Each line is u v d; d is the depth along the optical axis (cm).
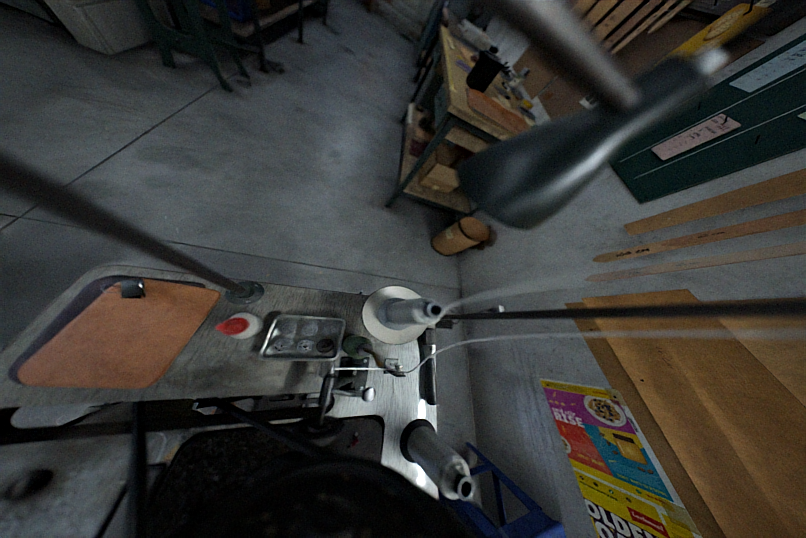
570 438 72.5
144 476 15.2
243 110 145.5
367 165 174.0
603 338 73.1
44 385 20.8
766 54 60.3
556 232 100.6
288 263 108.4
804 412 41.3
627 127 10.7
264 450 24.9
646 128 10.8
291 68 195.2
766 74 58.4
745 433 46.1
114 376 22.9
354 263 124.7
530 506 69.6
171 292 28.2
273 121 152.6
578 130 11.5
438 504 16.4
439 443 28.2
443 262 157.0
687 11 78.8
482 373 114.0
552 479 74.3
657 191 71.5
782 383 44.6
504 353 105.9
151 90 122.9
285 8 203.3
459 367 121.1
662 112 10.0
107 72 116.7
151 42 140.0
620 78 8.2
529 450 83.3
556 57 6.4
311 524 10.9
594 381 72.1
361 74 252.0
